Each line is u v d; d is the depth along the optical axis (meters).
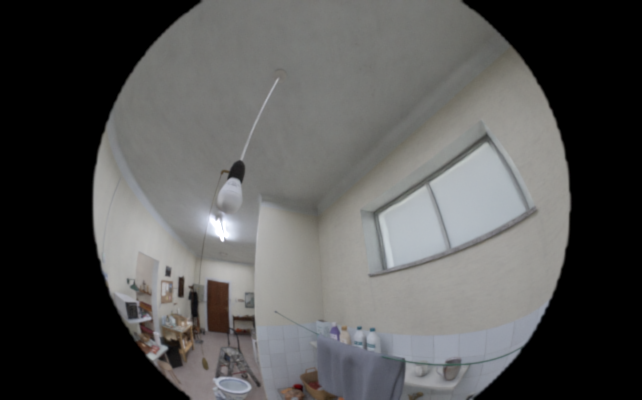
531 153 0.305
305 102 0.887
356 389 0.310
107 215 0.482
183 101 0.646
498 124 0.457
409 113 0.968
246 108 0.850
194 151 1.042
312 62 0.663
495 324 0.317
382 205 1.324
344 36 0.536
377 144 1.237
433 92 0.792
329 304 1.439
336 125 1.066
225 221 2.295
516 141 0.376
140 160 0.873
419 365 0.482
